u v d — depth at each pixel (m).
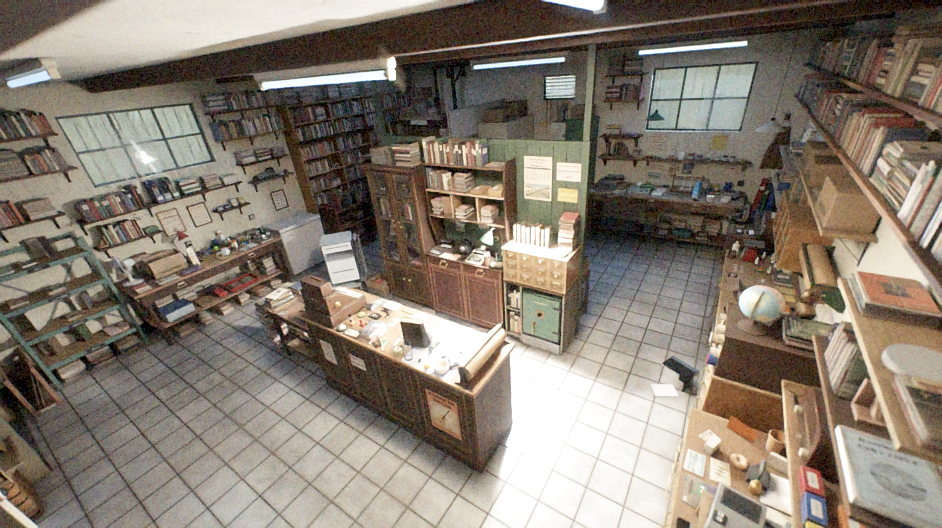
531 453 3.209
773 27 3.108
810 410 1.742
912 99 1.616
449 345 3.090
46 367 4.273
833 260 2.778
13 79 2.774
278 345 4.631
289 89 6.084
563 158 3.650
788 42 4.888
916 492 1.198
